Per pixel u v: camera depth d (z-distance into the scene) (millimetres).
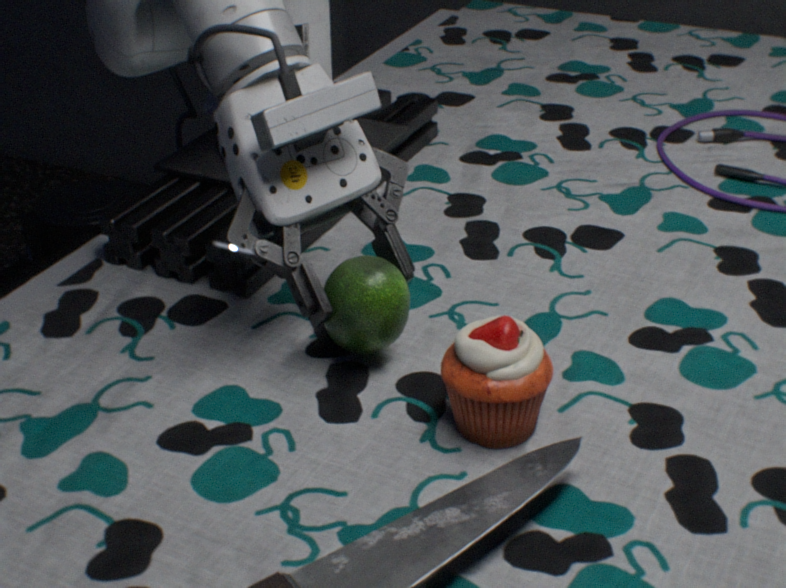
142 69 928
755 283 964
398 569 643
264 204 829
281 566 688
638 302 941
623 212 1082
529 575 677
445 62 1454
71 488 753
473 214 1085
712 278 973
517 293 958
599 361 868
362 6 2931
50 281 998
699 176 1148
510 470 714
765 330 901
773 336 893
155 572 685
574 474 755
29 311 948
